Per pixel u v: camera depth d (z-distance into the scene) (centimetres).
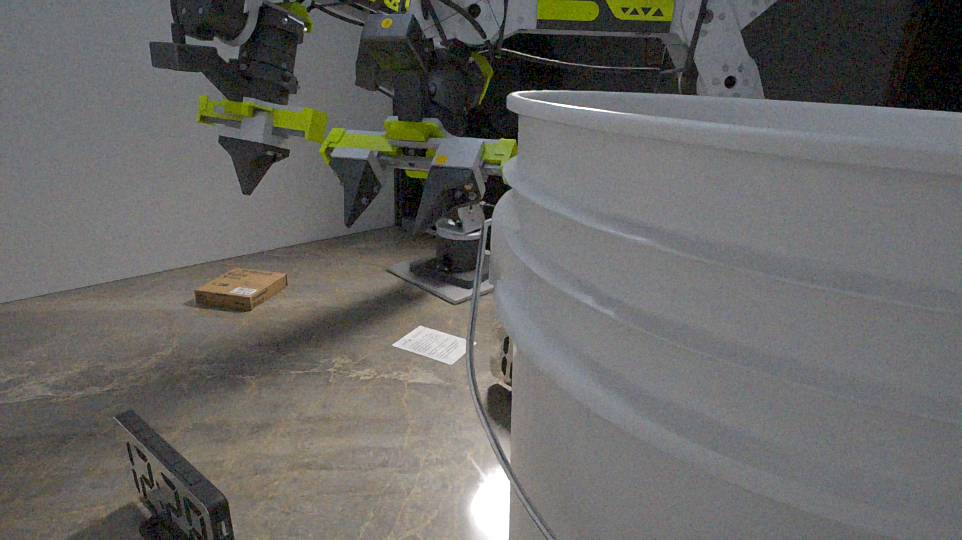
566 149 18.0
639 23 46.6
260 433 55.3
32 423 55.0
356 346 73.4
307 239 114.0
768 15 231.9
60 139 79.7
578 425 20.2
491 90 362.9
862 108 34.3
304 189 110.3
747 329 14.3
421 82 43.7
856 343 13.0
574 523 21.8
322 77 106.3
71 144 80.8
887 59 208.1
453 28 46.9
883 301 11.8
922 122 32.2
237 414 58.1
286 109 54.4
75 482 47.8
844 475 13.9
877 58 209.9
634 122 14.5
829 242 12.6
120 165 86.1
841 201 12.2
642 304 16.4
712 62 47.6
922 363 12.6
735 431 15.3
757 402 14.8
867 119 34.2
